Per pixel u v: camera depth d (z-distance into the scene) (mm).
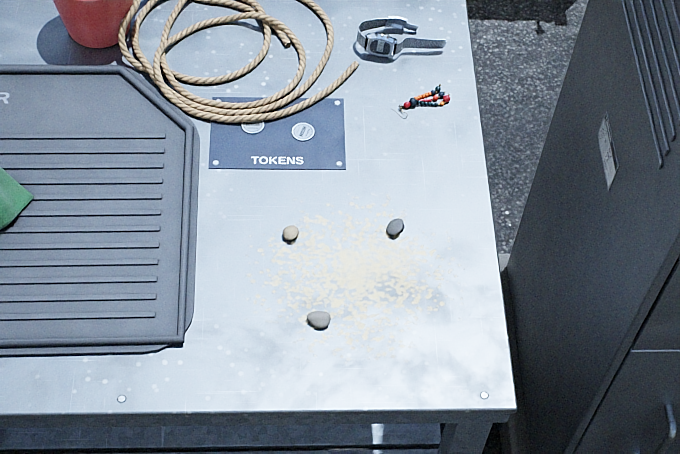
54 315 1143
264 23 1391
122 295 1161
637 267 1265
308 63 1373
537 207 1771
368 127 1322
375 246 1226
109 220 1216
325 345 1154
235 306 1172
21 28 1372
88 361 1124
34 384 1106
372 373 1139
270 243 1220
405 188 1275
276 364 1137
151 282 1176
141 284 1173
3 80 1317
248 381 1124
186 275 1177
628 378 1404
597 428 1530
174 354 1136
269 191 1259
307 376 1132
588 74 1472
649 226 1224
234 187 1259
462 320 1182
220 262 1202
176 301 1165
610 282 1371
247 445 1620
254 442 1623
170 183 1250
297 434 1635
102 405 1098
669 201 1160
